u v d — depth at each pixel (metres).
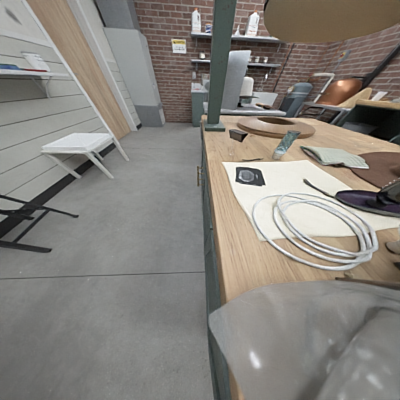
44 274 0.715
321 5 0.274
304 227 0.190
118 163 1.689
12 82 0.921
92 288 0.675
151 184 1.371
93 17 1.649
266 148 0.430
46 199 1.123
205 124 0.582
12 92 0.921
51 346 0.526
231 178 0.283
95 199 1.172
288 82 2.773
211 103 0.514
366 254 0.159
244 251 0.161
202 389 0.464
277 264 0.151
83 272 0.729
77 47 1.531
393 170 0.320
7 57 0.898
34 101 1.045
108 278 0.712
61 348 0.523
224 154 0.381
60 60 1.246
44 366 0.489
